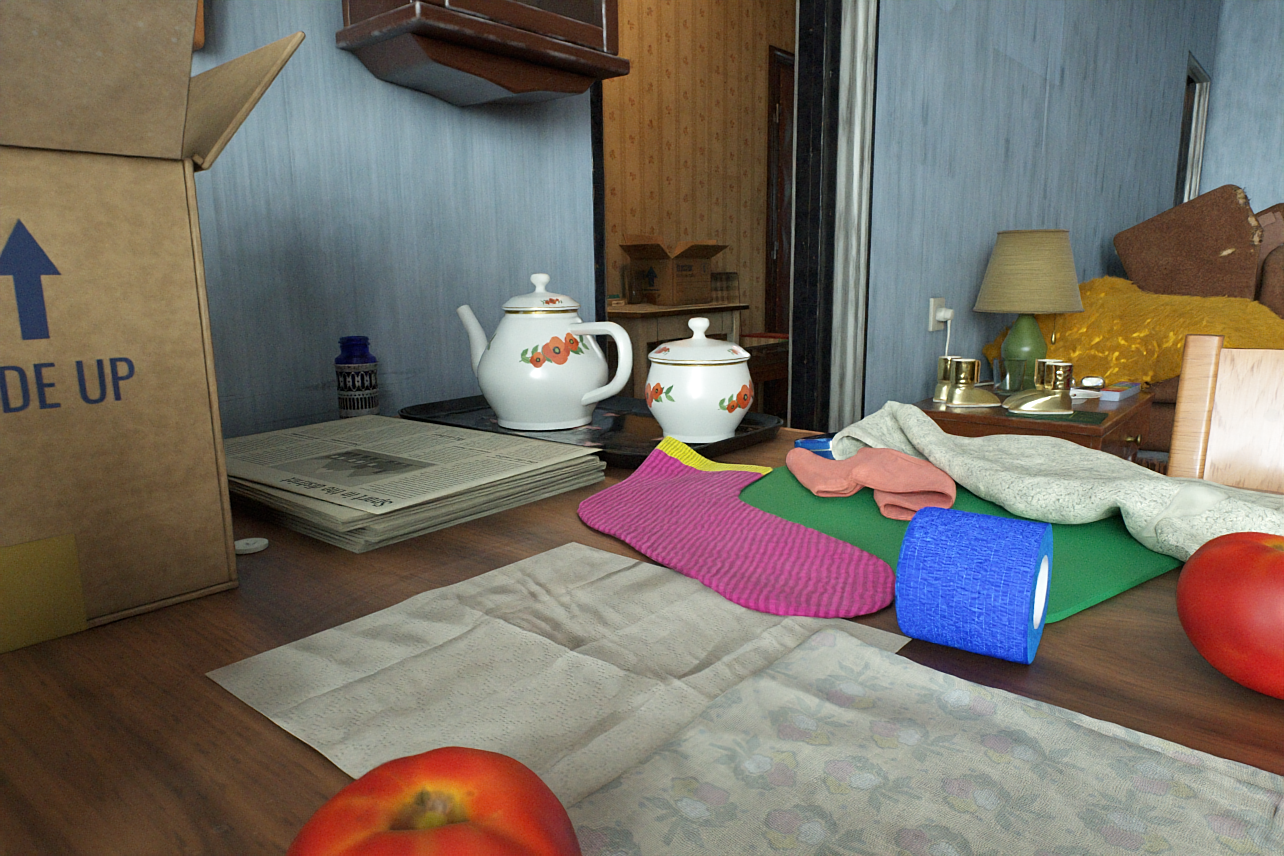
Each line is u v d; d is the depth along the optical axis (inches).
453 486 20.47
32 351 13.32
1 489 13.23
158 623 14.62
